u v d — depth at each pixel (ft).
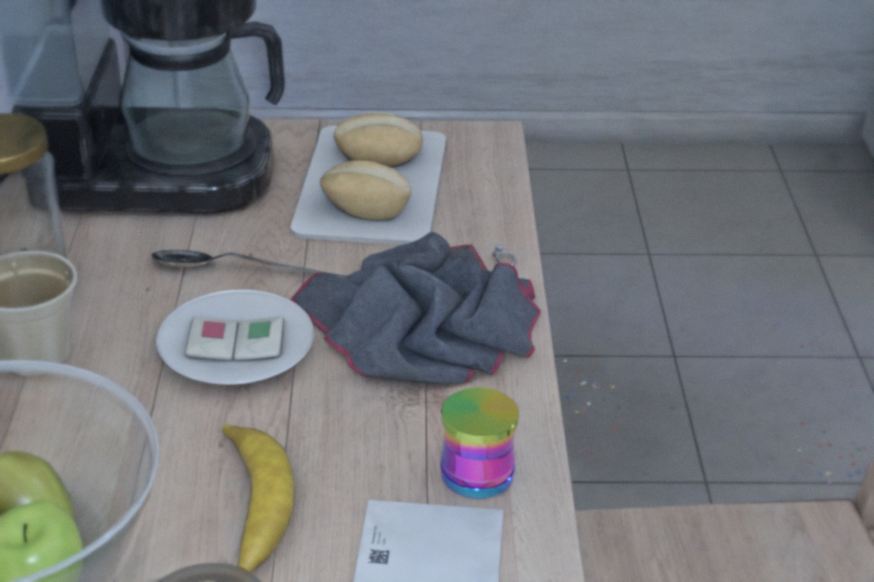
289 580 3.647
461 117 10.440
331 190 4.971
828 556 5.106
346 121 5.337
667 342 8.610
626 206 9.868
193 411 4.180
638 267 9.260
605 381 8.293
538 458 4.042
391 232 4.947
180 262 4.802
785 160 10.427
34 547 3.407
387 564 3.689
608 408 8.094
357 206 4.964
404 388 4.284
